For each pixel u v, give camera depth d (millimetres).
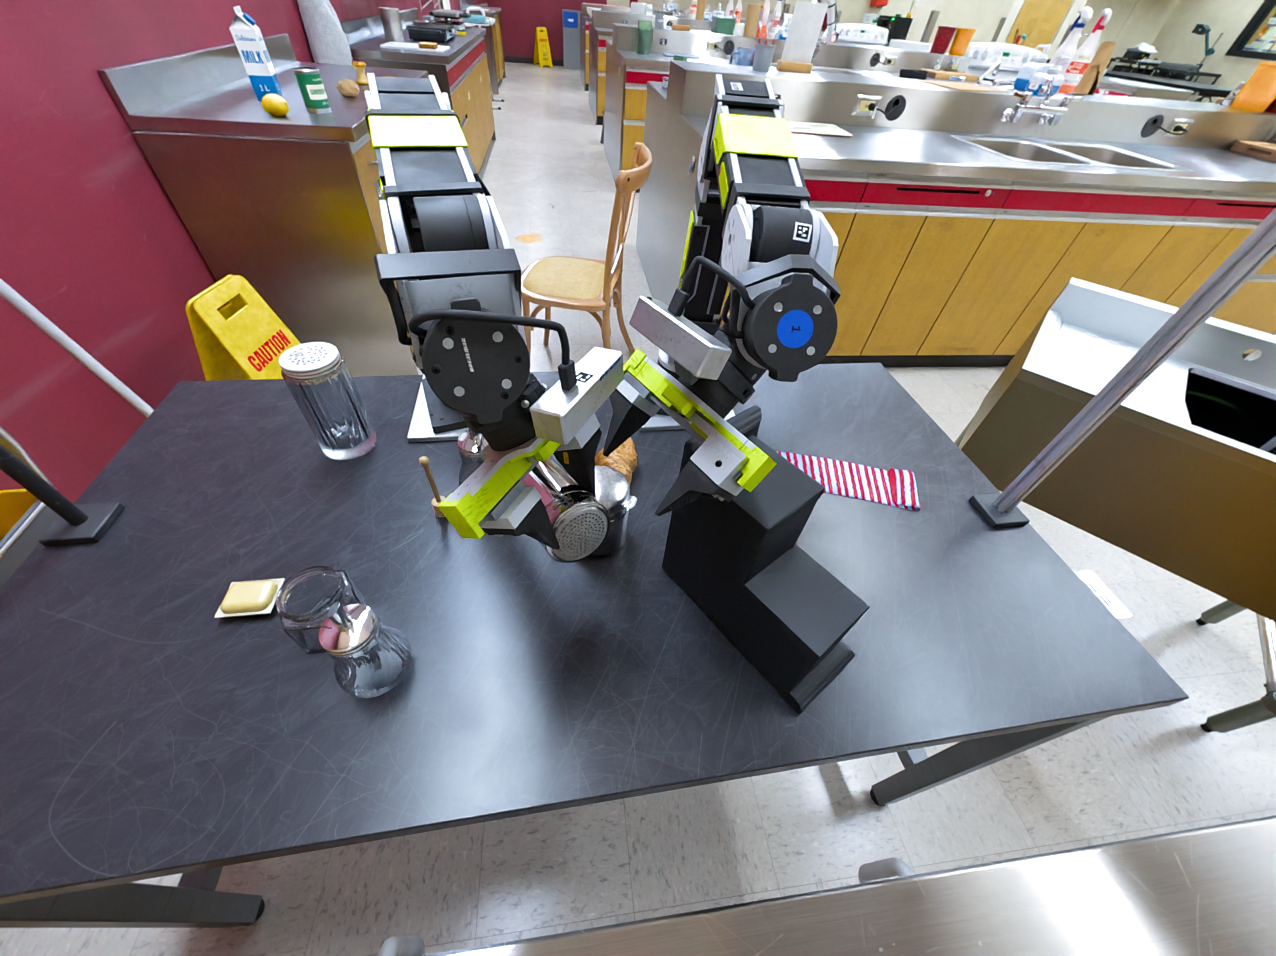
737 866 993
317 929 886
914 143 1931
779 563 512
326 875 939
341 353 1990
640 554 647
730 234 396
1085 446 1085
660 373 454
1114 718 1264
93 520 610
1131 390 568
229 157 1475
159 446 724
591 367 336
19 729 455
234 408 796
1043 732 687
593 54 6108
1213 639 1454
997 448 1208
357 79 1975
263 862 946
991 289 2122
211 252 1659
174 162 1468
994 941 264
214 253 1663
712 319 730
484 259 281
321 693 496
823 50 4127
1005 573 667
